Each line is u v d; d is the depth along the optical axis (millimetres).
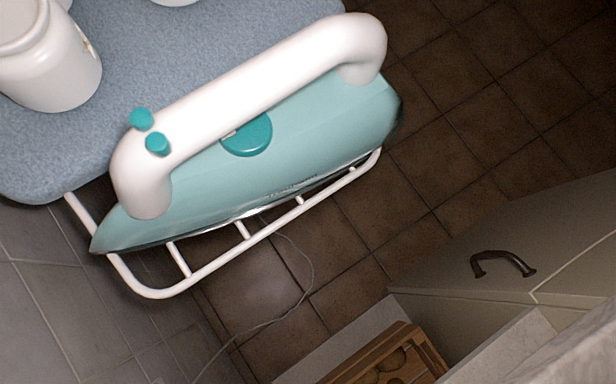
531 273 537
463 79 1354
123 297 621
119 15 352
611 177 746
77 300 475
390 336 967
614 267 434
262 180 290
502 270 627
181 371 662
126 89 338
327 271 1170
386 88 295
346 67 278
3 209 451
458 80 1351
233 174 276
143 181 218
